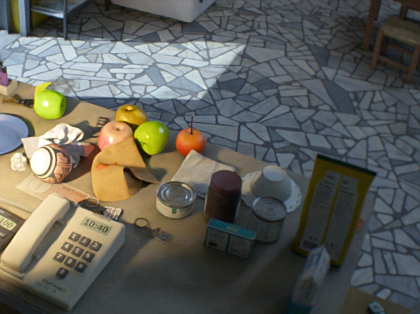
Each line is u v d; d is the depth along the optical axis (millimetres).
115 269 1185
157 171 1419
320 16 4236
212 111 3225
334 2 4466
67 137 1468
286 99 3327
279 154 2933
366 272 2316
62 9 3800
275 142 3012
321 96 3359
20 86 1715
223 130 3089
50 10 3818
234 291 1136
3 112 1612
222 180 1226
